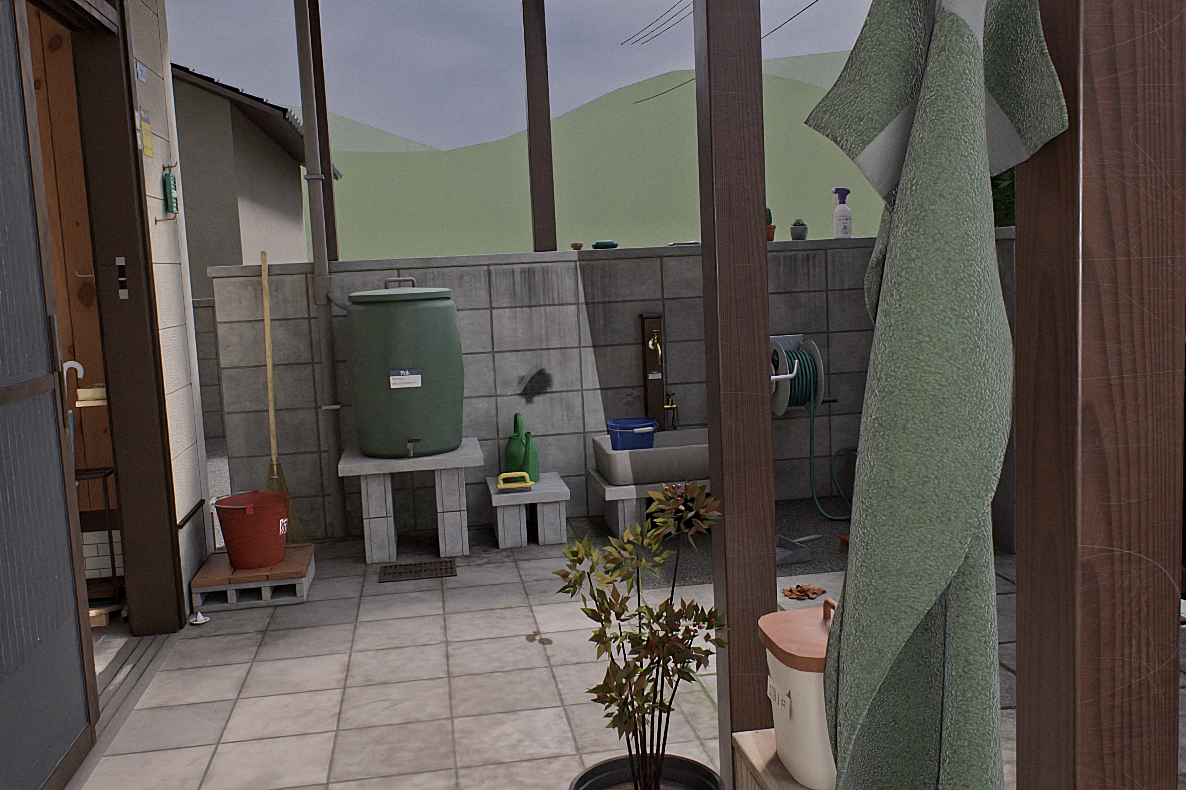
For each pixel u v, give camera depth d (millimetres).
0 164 2459
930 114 864
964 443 845
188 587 3938
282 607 3959
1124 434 914
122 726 2960
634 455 4595
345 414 4909
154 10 3992
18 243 2538
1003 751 2571
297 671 3310
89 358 4132
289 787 2561
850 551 901
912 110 903
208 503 4374
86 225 4079
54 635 2605
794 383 4891
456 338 4554
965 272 844
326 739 2815
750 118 1960
